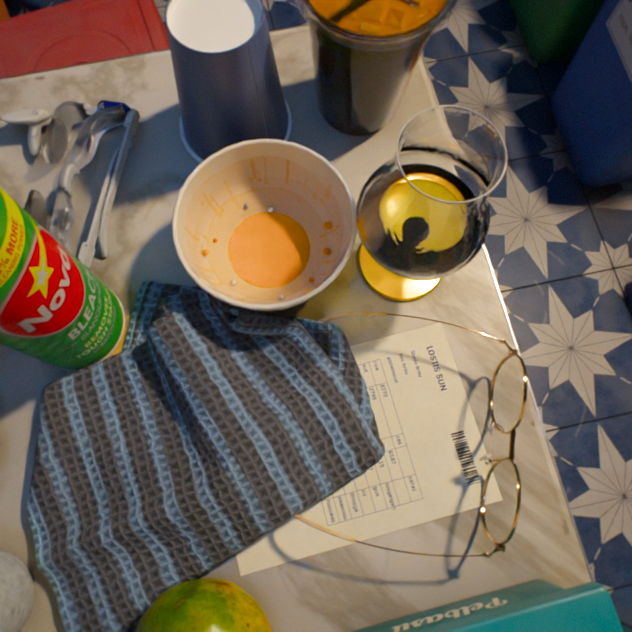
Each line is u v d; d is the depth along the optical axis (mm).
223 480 328
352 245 350
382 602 349
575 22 1206
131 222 420
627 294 1179
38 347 320
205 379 350
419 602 349
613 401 1120
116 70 457
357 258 412
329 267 382
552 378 1132
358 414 357
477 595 346
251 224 409
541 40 1282
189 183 364
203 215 390
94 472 354
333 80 377
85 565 338
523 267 1198
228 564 355
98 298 346
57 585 342
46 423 360
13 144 438
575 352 1147
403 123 443
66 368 382
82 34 822
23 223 256
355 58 343
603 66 1079
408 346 393
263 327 360
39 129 427
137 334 389
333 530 360
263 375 368
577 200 1242
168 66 458
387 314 365
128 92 451
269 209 406
